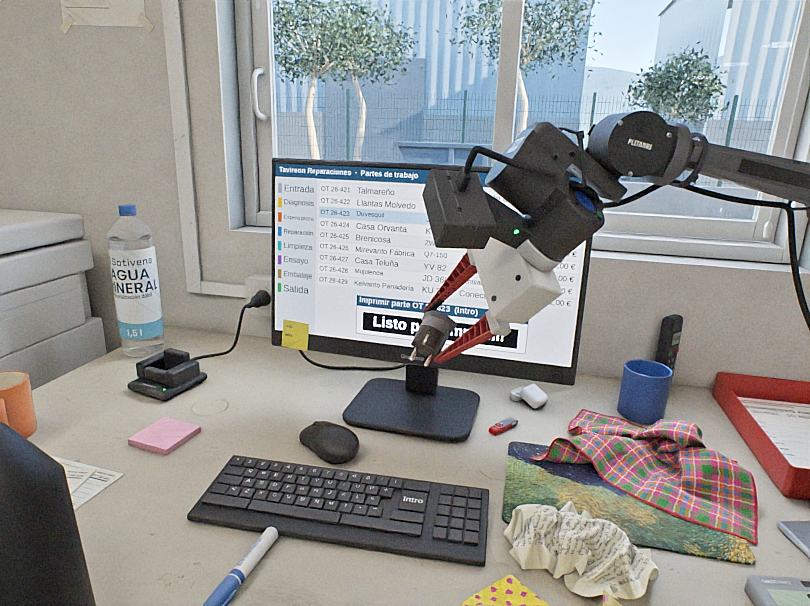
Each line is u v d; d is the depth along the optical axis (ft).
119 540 2.062
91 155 4.117
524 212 1.609
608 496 2.400
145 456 2.605
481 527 2.132
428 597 1.853
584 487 2.459
